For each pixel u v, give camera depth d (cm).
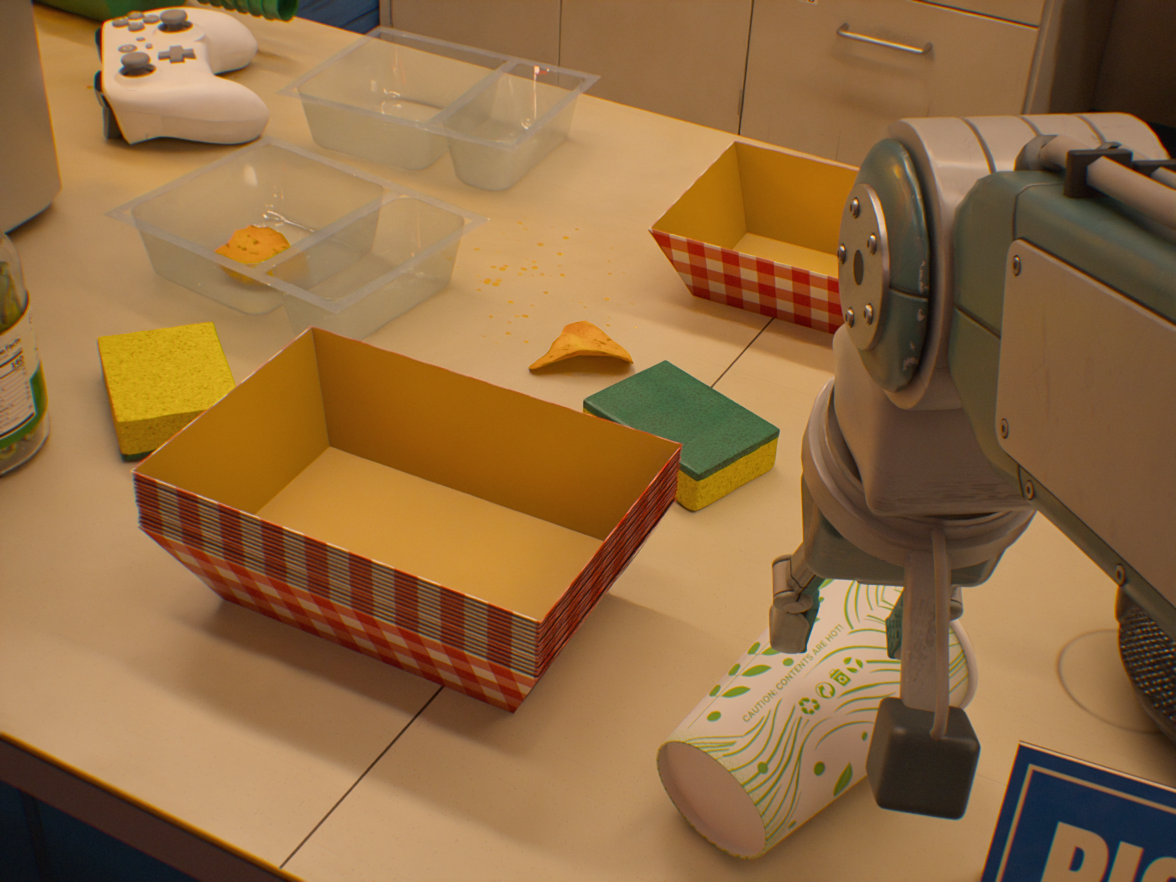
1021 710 68.2
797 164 98.3
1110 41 325.1
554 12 311.3
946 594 43.7
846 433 44.7
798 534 76.9
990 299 34.3
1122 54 325.3
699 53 301.1
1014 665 70.4
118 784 62.8
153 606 70.9
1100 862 52.2
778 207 99.1
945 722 42.2
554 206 101.7
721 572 74.4
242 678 67.6
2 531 74.4
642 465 70.1
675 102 308.8
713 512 77.9
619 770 64.5
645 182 104.9
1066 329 30.3
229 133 105.0
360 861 60.3
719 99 304.0
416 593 62.3
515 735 65.8
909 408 39.9
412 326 89.9
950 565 45.7
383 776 63.7
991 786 64.7
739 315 92.4
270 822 61.6
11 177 92.5
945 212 36.7
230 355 86.8
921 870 61.2
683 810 62.3
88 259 94.0
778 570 54.6
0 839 78.8
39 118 93.6
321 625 68.2
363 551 70.0
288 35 121.2
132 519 75.5
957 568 49.2
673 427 79.3
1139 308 27.3
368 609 64.0
